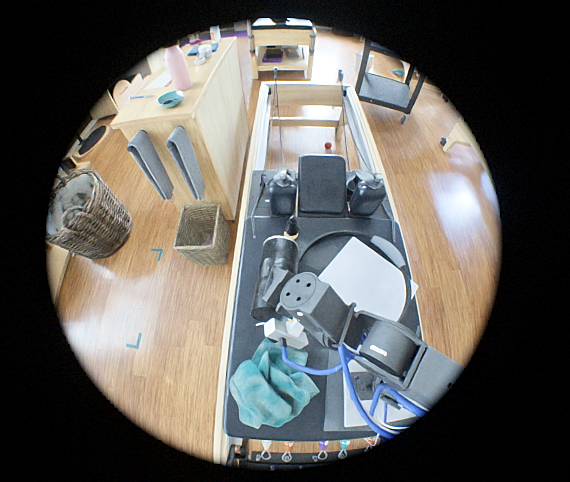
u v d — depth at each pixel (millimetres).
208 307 1117
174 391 929
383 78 1895
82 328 1063
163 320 1090
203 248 957
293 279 281
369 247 692
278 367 520
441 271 1155
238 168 1326
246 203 858
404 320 582
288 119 1582
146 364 986
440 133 1760
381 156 1598
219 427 514
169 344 1033
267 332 340
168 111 622
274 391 472
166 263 1242
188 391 930
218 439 498
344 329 235
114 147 1812
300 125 1626
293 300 250
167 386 939
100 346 1021
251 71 2382
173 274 1209
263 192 849
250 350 565
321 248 696
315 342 567
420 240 1253
